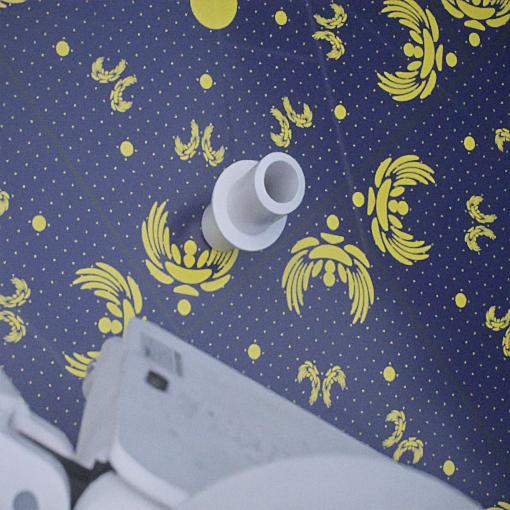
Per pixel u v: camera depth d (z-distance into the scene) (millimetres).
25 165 463
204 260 480
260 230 439
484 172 525
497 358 514
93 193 470
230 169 447
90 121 474
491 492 505
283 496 141
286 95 501
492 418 509
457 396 506
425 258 510
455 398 505
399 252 507
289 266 491
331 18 512
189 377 224
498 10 538
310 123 503
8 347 452
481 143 526
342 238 500
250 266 486
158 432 185
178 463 177
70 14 477
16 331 454
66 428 454
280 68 502
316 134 503
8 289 455
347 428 489
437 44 526
